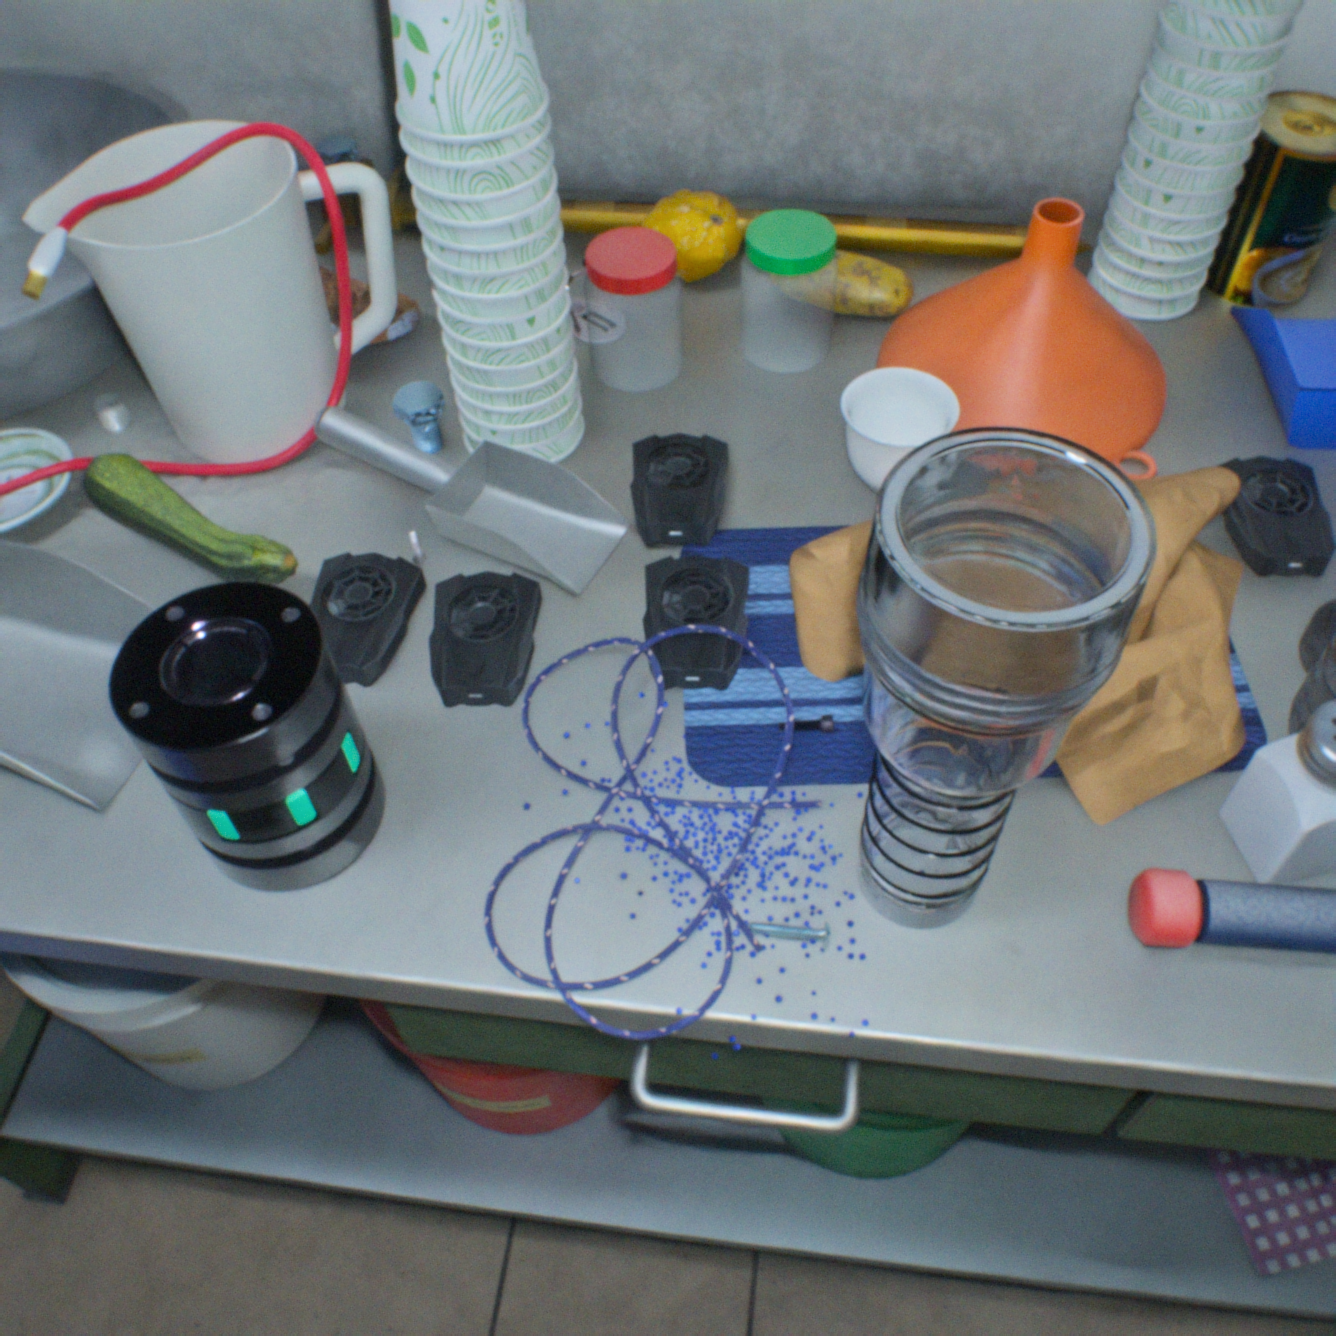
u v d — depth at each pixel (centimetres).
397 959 58.3
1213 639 59.1
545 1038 67.3
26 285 63.9
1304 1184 112.8
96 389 85.3
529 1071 100.5
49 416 83.7
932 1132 99.9
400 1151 117.9
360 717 67.1
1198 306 87.2
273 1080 122.5
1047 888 59.5
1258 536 71.0
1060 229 71.9
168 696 52.3
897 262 91.3
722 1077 68.5
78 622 70.4
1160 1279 108.7
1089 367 75.6
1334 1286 107.6
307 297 74.0
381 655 67.8
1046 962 57.2
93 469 74.6
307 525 76.3
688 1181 115.4
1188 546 65.5
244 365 73.1
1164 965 56.9
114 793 64.2
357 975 58.0
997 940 58.0
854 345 85.5
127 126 91.8
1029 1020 55.5
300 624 54.5
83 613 69.9
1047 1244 110.9
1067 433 75.8
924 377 74.2
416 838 62.4
